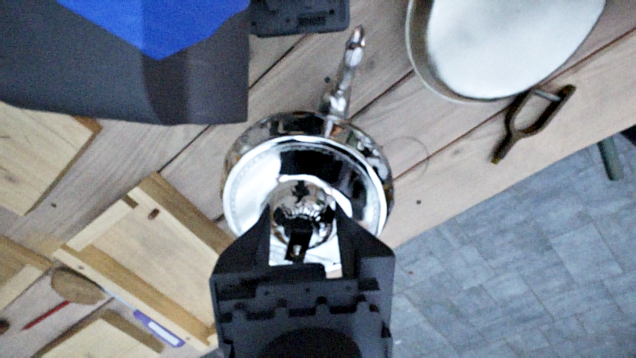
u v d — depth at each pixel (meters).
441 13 0.220
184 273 0.464
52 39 0.069
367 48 0.312
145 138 0.374
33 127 0.355
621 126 0.339
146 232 0.429
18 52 0.070
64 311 0.534
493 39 0.223
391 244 0.433
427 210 0.402
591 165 1.434
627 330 1.922
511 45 0.225
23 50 0.070
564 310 1.883
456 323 2.001
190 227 0.391
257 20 0.182
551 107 0.324
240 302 0.153
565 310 1.882
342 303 0.159
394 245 0.433
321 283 0.154
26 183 0.391
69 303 0.516
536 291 1.825
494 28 0.220
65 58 0.070
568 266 1.722
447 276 1.812
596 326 1.926
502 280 1.800
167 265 0.457
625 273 1.720
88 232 0.396
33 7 0.067
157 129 0.367
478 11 0.216
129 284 0.455
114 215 0.381
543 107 0.332
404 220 0.412
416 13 0.232
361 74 0.324
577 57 0.308
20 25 0.068
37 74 0.071
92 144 0.382
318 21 0.193
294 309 0.158
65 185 0.413
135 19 0.065
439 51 0.231
